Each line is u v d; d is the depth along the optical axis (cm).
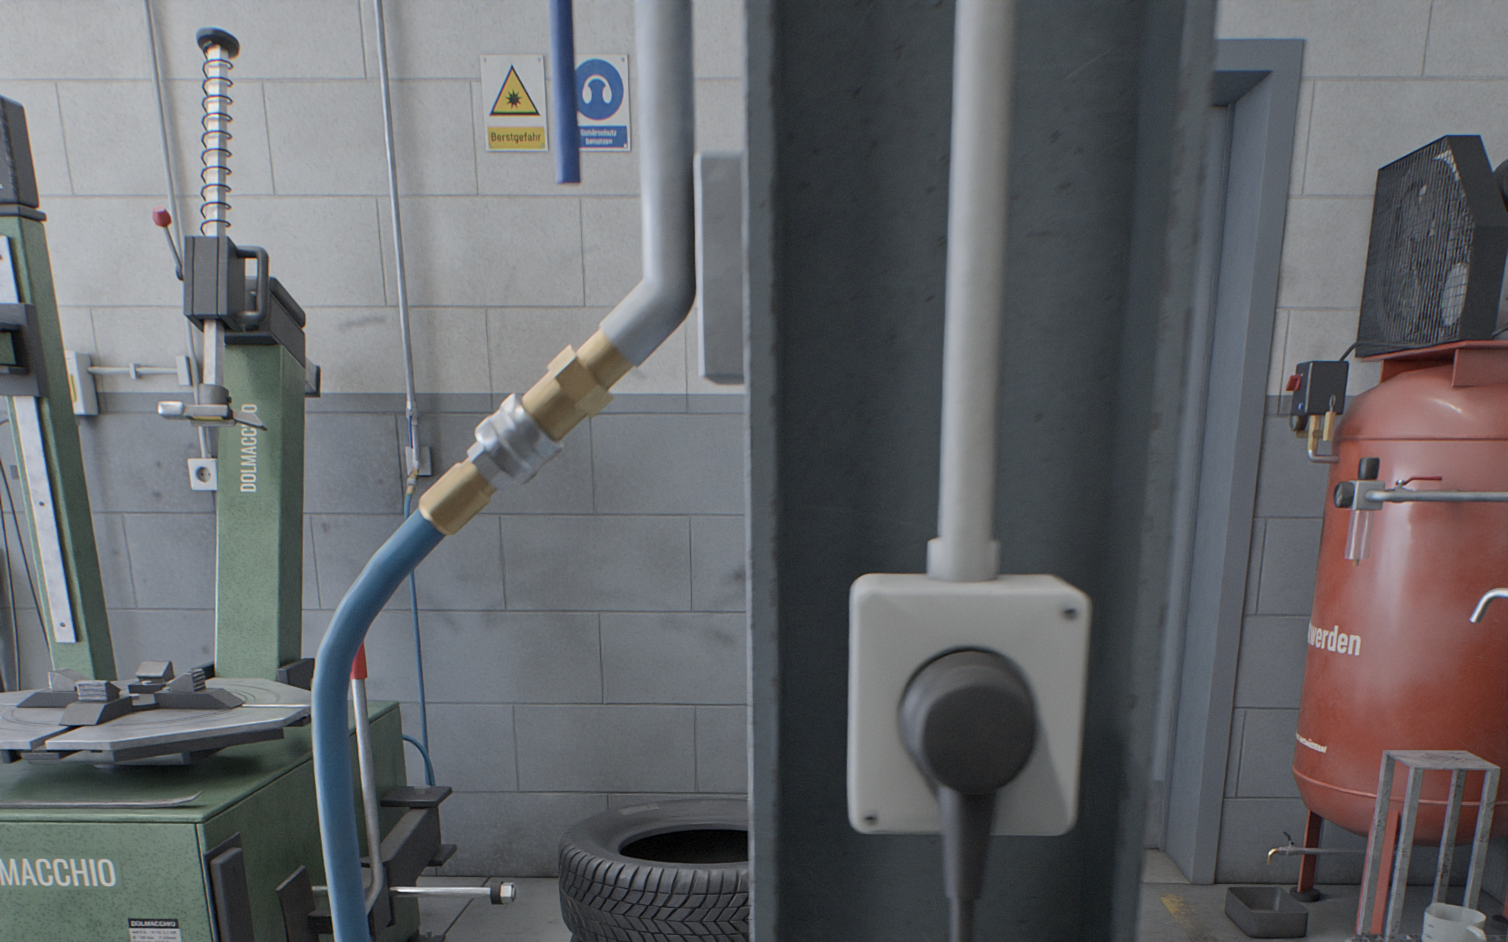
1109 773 51.2
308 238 346.9
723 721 385.5
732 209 46.5
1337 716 332.4
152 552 373.3
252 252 298.1
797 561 52.8
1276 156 335.8
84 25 332.4
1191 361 383.5
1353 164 336.8
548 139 338.5
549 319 352.0
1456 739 317.5
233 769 261.8
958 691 39.4
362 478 365.8
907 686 42.6
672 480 364.4
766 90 41.8
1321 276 345.1
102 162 342.1
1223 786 387.9
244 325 303.2
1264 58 329.0
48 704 262.9
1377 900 336.0
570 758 389.8
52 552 309.2
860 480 51.8
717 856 326.8
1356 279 345.2
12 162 284.7
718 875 266.0
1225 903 371.5
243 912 238.5
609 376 50.6
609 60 332.3
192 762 253.2
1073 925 57.5
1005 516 52.1
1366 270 342.1
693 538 369.2
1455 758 293.5
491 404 359.0
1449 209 304.1
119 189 344.0
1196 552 395.1
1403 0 325.2
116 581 376.0
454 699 384.9
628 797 393.3
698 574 372.3
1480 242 284.2
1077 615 41.7
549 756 389.8
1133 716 47.9
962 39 39.1
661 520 367.8
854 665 42.5
